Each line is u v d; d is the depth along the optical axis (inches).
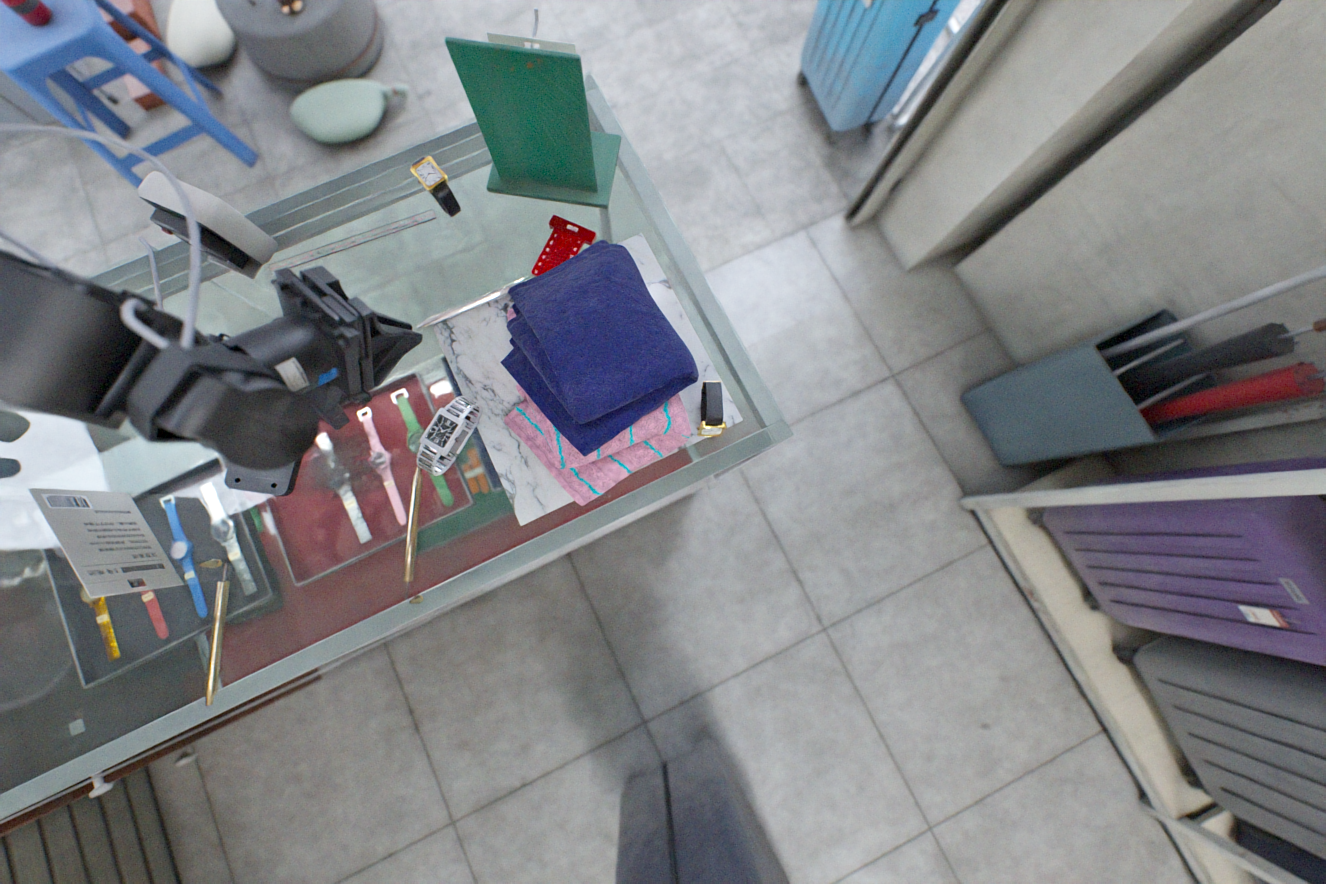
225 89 68.12
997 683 54.70
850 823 52.24
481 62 16.59
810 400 60.38
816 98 67.99
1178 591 41.11
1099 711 51.97
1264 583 34.81
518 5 70.63
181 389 10.66
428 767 53.15
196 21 65.92
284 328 14.10
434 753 53.40
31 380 9.96
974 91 45.14
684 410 19.68
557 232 22.05
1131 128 40.48
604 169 22.60
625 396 18.28
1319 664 34.62
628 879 36.09
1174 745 50.00
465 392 21.01
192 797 52.62
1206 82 35.43
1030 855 51.73
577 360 18.71
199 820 52.24
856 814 52.39
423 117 67.41
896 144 52.65
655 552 57.16
